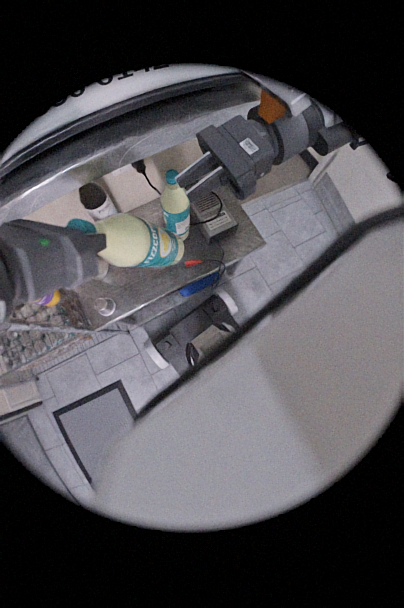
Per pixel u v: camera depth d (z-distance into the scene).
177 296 1.249
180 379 0.128
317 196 1.542
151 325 1.376
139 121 0.281
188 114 0.283
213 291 1.281
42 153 0.273
